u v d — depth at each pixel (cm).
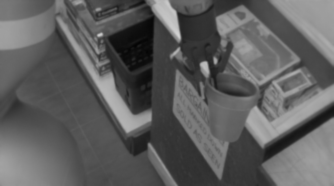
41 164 71.2
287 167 117.6
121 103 226.4
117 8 223.7
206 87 103.2
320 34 166.6
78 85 251.7
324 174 116.7
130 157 226.3
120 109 224.3
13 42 62.7
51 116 76.7
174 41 168.1
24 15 62.0
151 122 208.6
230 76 109.2
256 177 119.4
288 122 142.2
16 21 61.7
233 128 103.4
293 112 144.6
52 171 72.0
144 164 224.3
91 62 236.7
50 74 255.5
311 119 146.3
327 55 161.2
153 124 207.3
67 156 74.6
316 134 124.1
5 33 61.8
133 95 212.6
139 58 232.9
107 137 232.6
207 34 95.7
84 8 229.8
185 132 182.5
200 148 175.4
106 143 230.4
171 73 177.7
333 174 116.8
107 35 216.0
